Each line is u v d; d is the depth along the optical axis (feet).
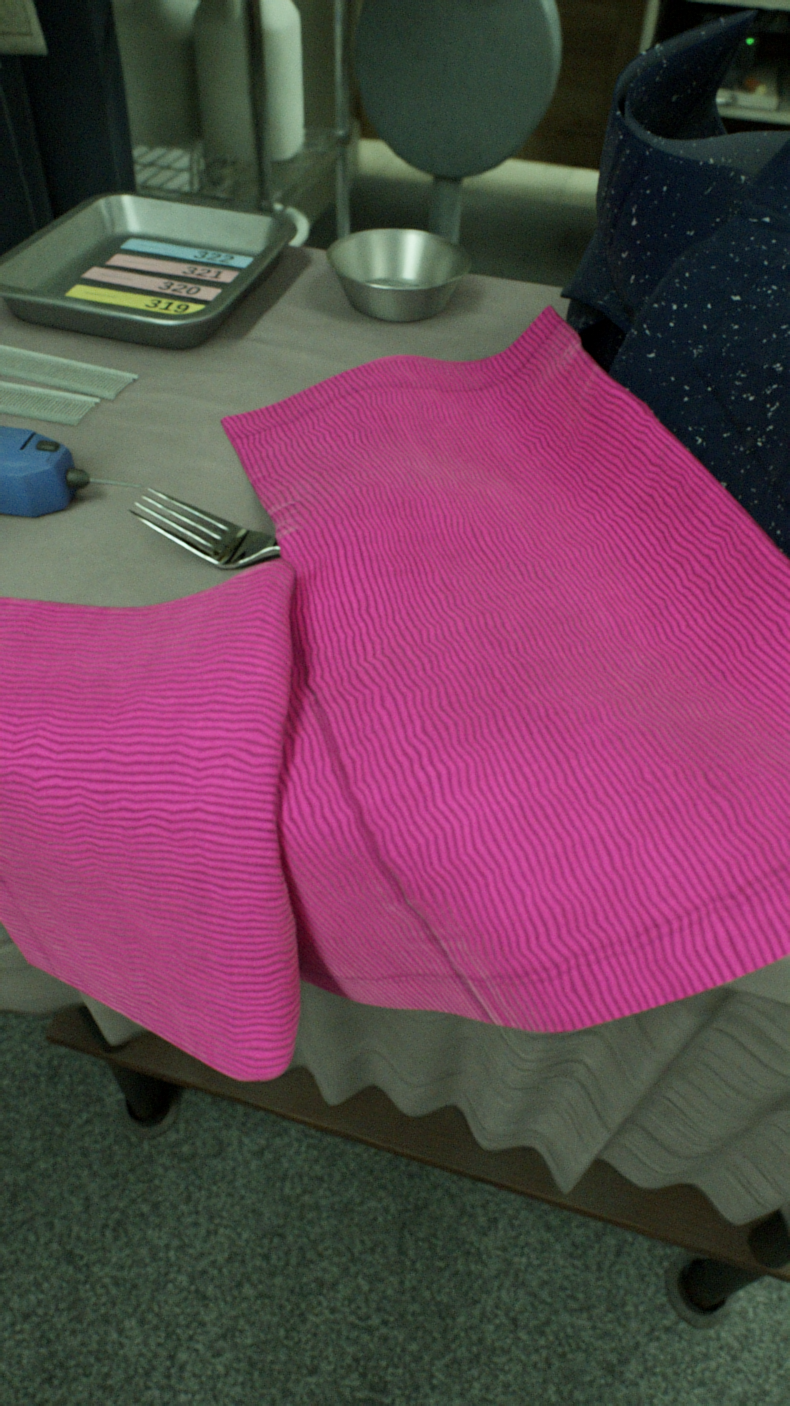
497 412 1.547
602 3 7.977
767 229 1.243
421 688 1.049
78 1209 2.941
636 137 1.210
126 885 1.047
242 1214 2.951
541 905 0.921
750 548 1.148
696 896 0.907
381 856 0.959
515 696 1.050
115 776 0.992
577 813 0.945
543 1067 1.496
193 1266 2.847
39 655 1.105
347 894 1.010
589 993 0.930
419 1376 2.681
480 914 0.939
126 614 1.161
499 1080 1.601
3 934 1.794
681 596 1.211
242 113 4.652
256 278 1.838
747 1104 1.362
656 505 1.281
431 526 1.277
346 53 4.948
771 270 1.214
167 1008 1.114
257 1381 2.657
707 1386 2.692
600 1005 0.930
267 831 0.957
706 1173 1.816
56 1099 3.170
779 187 1.253
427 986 1.080
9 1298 2.770
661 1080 1.469
